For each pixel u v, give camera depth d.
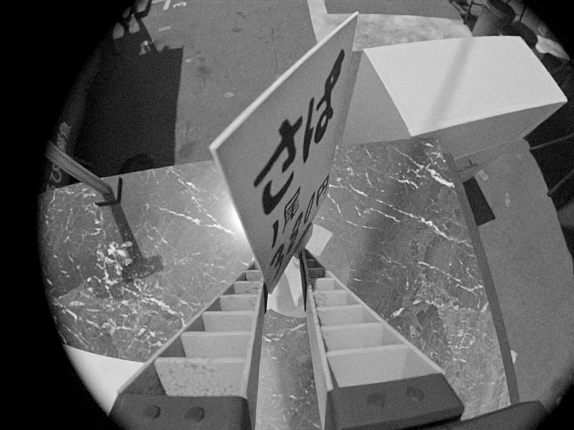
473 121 0.741
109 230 0.509
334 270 0.217
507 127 0.912
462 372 0.494
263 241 0.099
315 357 0.095
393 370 0.089
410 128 0.703
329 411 0.064
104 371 0.428
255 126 0.059
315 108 0.092
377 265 0.543
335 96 0.109
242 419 0.059
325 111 0.105
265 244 0.103
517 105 0.781
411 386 0.070
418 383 0.071
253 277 0.142
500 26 1.758
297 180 0.108
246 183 0.067
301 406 0.452
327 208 0.570
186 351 0.088
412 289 0.535
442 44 0.828
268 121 0.064
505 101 0.779
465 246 0.574
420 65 0.782
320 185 0.156
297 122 0.082
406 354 0.088
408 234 0.570
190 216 0.536
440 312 0.526
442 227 0.582
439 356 0.500
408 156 0.629
